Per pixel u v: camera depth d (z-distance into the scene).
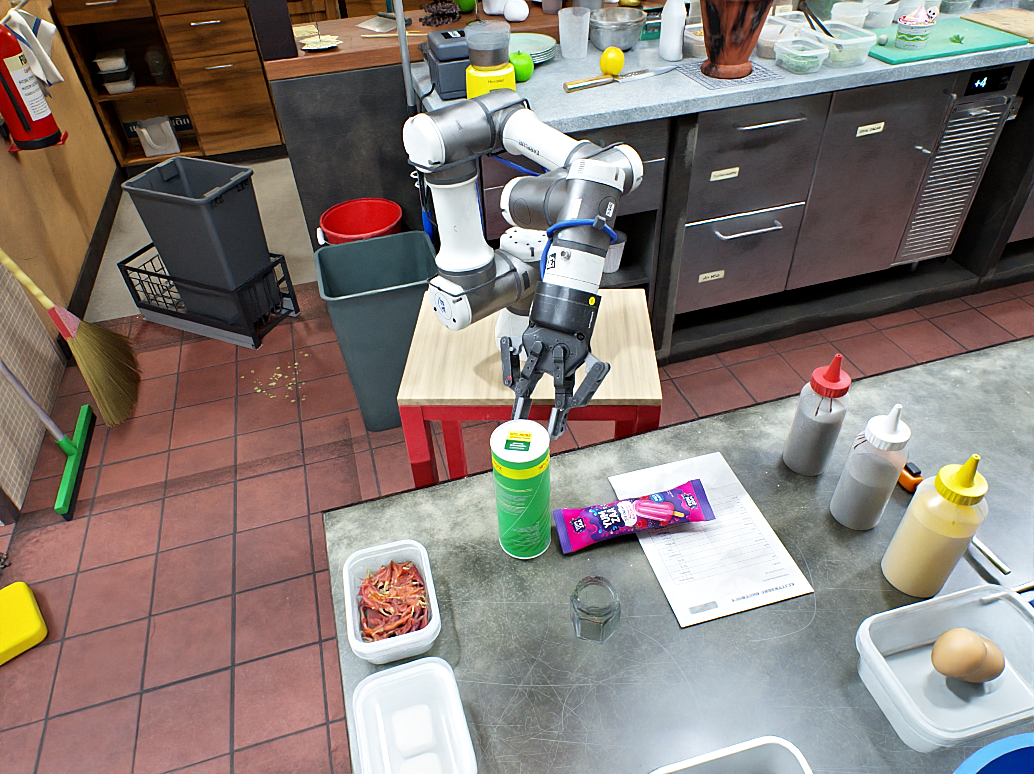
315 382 2.400
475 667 0.778
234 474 2.089
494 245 2.362
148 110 3.772
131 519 1.975
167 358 2.541
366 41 2.104
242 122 3.714
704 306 2.297
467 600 0.843
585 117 1.721
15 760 1.487
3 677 1.631
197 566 1.844
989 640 0.732
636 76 1.900
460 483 0.985
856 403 1.072
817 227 2.224
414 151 0.955
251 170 2.342
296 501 1.998
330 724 1.515
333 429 2.218
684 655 0.778
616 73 1.879
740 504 0.930
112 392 2.201
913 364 2.331
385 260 2.122
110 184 3.519
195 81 3.534
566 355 0.787
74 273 2.805
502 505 0.829
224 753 1.479
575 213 0.758
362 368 2.016
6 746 1.510
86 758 1.484
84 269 2.887
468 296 1.058
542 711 0.738
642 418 1.159
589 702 0.743
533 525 0.840
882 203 2.240
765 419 1.054
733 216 2.105
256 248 2.474
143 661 1.646
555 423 0.798
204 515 1.974
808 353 2.399
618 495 0.951
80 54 3.383
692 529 0.903
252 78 3.598
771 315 2.440
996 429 1.017
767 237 2.191
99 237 3.150
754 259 2.232
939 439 1.007
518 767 0.697
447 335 1.284
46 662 1.655
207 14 3.373
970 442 1.000
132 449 2.190
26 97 2.365
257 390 2.380
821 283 2.577
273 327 2.651
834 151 2.061
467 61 1.782
